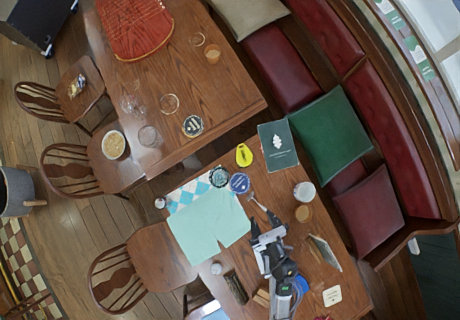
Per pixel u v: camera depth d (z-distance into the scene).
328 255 0.972
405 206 1.404
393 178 1.430
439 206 1.047
